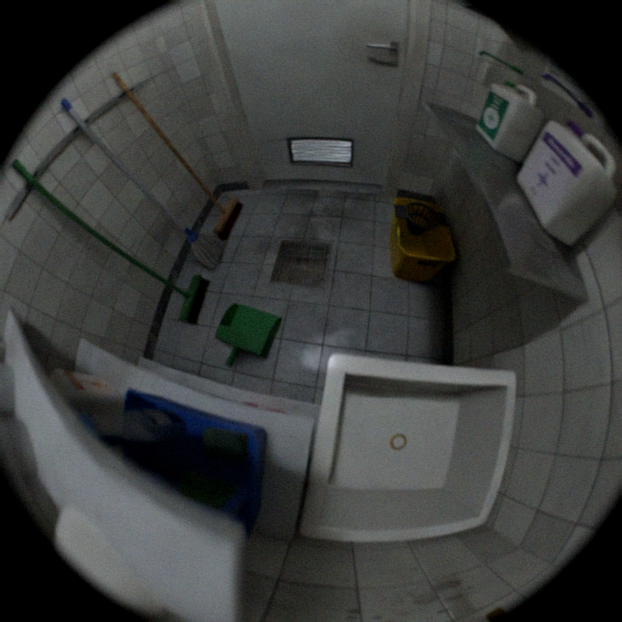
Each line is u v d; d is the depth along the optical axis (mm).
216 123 854
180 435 415
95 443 66
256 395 828
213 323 1092
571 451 160
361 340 1018
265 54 481
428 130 765
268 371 996
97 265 600
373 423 652
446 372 453
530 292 420
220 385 847
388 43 359
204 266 1219
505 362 508
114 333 752
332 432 431
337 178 1362
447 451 591
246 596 119
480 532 267
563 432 209
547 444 244
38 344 310
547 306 348
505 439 375
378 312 1057
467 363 743
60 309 427
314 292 1111
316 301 1094
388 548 302
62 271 414
